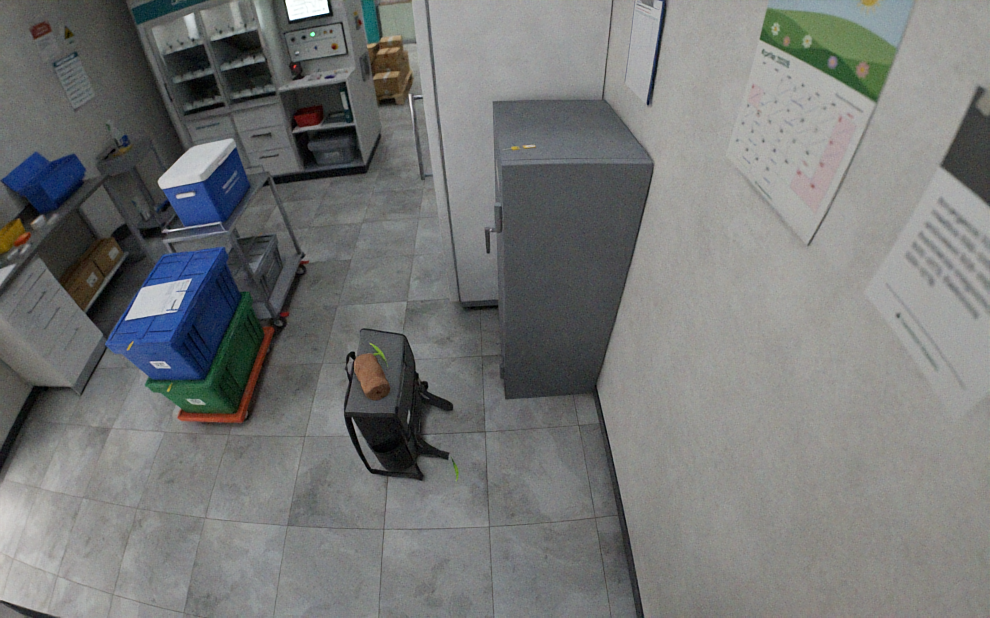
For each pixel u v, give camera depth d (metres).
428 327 2.375
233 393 1.831
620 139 1.237
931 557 0.308
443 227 1.982
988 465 0.257
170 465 1.763
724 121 0.752
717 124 0.780
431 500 1.699
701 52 0.787
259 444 1.870
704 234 0.896
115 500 1.600
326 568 1.487
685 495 1.026
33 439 1.779
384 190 3.447
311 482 1.746
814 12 0.441
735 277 0.782
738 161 0.718
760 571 0.662
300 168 3.539
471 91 1.504
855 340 0.471
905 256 0.377
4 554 1.268
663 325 1.170
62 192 1.966
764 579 0.645
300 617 1.343
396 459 1.637
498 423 1.951
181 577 1.395
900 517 0.368
